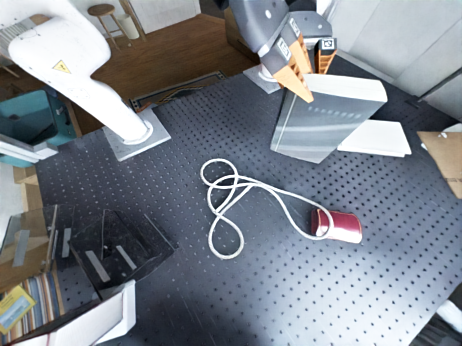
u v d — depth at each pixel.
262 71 0.692
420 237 0.413
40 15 1.693
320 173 0.498
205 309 0.354
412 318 0.343
